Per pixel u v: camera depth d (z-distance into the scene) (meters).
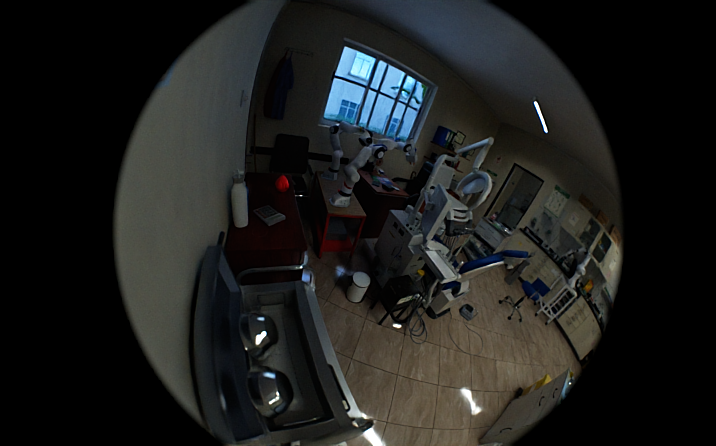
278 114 1.800
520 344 1.709
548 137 2.345
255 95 1.498
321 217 2.243
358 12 1.269
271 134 2.012
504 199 4.293
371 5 1.061
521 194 5.981
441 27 1.159
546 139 2.515
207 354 0.182
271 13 0.405
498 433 0.594
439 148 3.340
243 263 0.672
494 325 1.916
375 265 2.207
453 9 0.732
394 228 1.652
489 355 1.520
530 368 1.378
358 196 2.566
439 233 1.530
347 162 2.745
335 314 1.518
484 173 1.031
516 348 1.645
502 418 0.795
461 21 0.883
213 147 0.413
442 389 1.155
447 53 1.752
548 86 0.997
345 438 0.290
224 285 0.423
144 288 0.110
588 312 1.516
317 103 2.015
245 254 0.652
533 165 3.039
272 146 2.115
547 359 1.493
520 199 6.036
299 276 0.878
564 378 0.531
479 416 0.920
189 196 0.291
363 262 2.183
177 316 0.191
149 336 0.087
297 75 1.674
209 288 0.271
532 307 2.465
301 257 0.803
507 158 3.594
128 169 0.069
